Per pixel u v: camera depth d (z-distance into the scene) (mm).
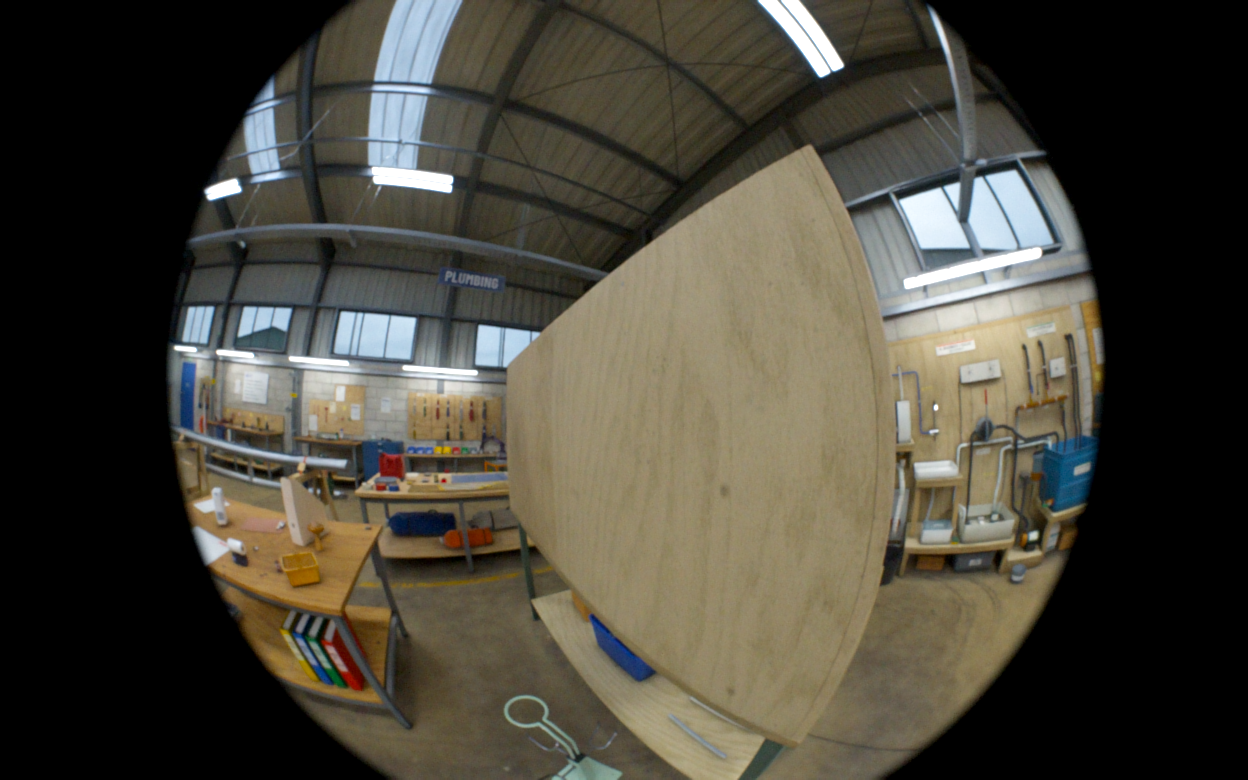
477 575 1805
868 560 176
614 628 526
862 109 1653
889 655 510
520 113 2543
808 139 2451
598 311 665
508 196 4023
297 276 2665
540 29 1275
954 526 912
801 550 242
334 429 3164
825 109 2096
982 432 959
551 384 910
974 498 938
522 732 439
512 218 4727
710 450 369
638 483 495
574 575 721
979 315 1058
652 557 445
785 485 274
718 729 424
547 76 2175
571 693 760
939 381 1402
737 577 302
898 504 1400
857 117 1747
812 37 752
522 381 1269
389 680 345
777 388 296
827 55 874
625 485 528
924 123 1022
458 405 4926
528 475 1132
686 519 391
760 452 307
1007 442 742
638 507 490
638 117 3075
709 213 388
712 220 383
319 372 3053
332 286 3362
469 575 1774
